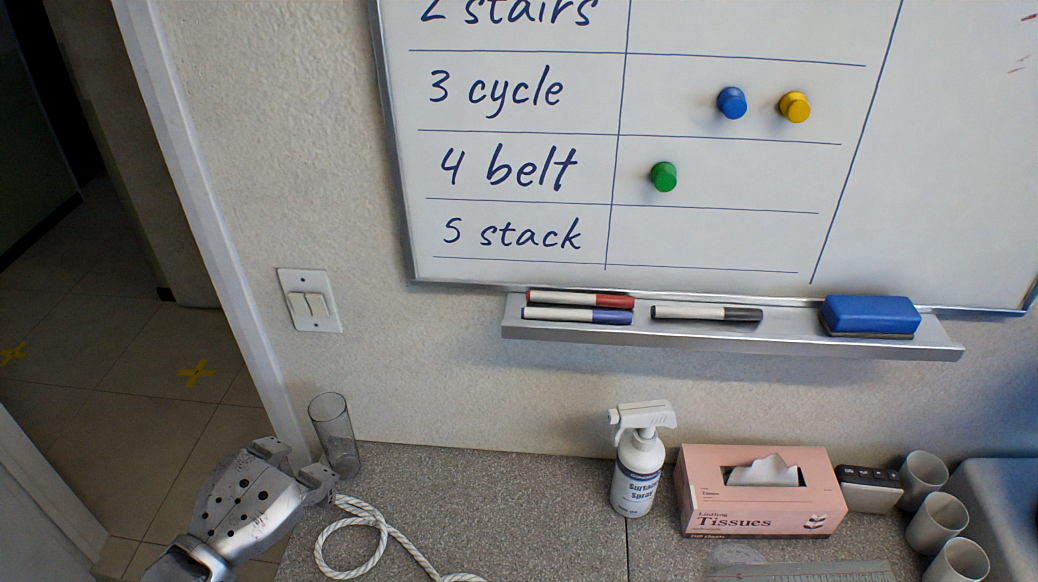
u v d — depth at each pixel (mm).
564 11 545
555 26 554
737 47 549
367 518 883
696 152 621
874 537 860
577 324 692
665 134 612
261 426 2162
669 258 710
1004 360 777
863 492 858
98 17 1857
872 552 841
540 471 971
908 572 811
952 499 817
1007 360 776
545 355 852
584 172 648
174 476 1982
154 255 2589
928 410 853
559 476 964
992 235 642
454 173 664
